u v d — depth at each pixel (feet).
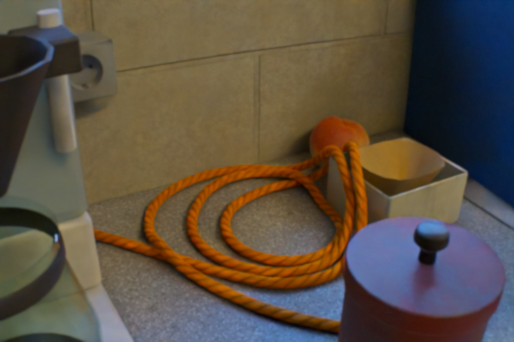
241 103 2.463
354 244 1.285
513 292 1.785
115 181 2.323
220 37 2.272
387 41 2.719
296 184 2.415
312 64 2.558
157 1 2.074
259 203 2.314
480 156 2.401
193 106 2.352
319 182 2.477
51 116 1.247
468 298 1.106
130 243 1.991
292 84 2.552
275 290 1.822
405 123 2.941
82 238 1.505
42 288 0.976
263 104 2.522
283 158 2.686
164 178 2.436
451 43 2.455
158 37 2.141
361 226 1.958
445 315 1.065
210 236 2.098
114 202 2.311
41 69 0.834
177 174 2.460
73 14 1.938
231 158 2.565
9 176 0.955
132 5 2.033
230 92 2.411
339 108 2.753
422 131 2.803
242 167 2.526
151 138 2.320
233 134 2.513
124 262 1.946
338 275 1.875
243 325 1.673
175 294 1.798
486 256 1.235
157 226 2.155
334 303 1.763
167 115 2.310
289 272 1.857
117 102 2.176
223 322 1.684
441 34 2.512
